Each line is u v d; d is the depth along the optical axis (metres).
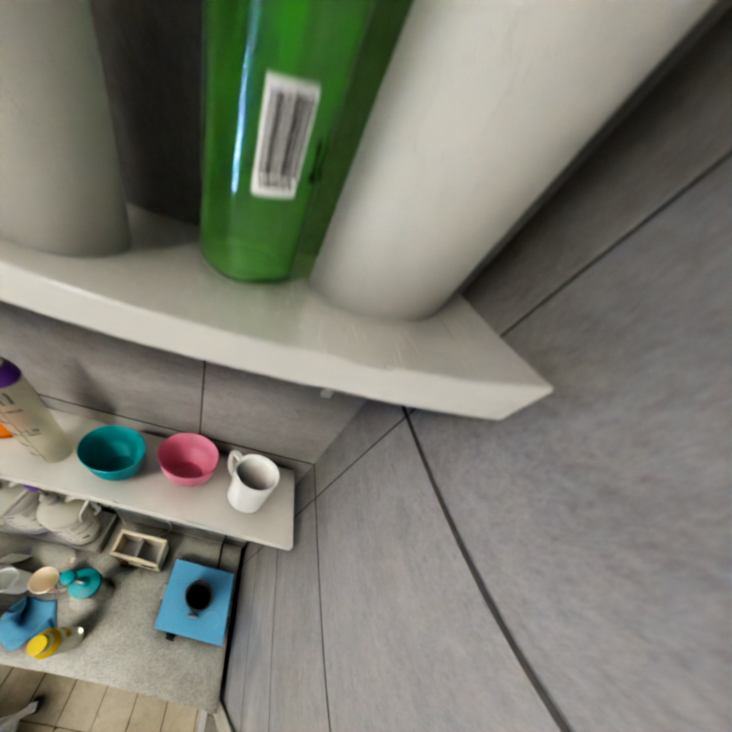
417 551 0.206
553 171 0.135
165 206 0.239
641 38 0.114
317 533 0.392
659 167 0.165
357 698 0.235
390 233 0.143
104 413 0.500
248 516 0.435
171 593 0.813
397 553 0.225
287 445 0.459
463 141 0.123
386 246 0.146
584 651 0.126
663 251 0.148
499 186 0.130
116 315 0.143
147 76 0.200
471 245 0.145
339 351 0.139
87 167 0.144
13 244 0.152
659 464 0.123
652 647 0.114
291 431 0.427
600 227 0.174
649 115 0.181
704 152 0.154
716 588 0.108
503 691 0.145
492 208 0.135
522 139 0.122
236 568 0.973
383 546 0.244
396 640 0.207
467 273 0.161
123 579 0.896
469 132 0.121
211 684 0.761
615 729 0.118
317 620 0.330
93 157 0.144
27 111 0.126
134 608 0.848
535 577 0.142
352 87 0.187
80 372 0.423
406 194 0.135
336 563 0.317
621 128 0.190
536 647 0.137
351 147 0.200
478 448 0.184
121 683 0.737
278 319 0.154
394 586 0.220
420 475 0.223
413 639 0.193
